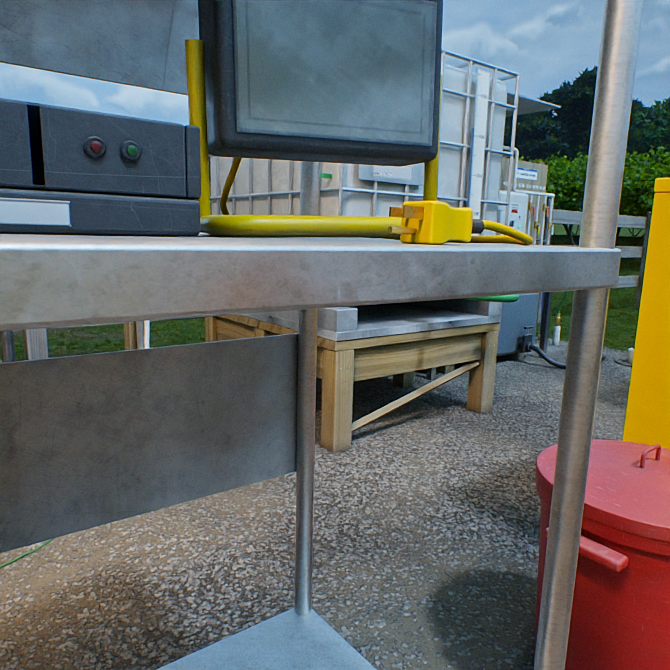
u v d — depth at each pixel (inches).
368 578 55.91
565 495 18.24
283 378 30.01
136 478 25.96
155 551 59.51
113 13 22.17
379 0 17.95
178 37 23.82
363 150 18.73
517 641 47.78
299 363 30.03
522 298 152.49
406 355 95.21
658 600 35.11
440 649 46.60
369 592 53.73
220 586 53.99
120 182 13.18
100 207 13.01
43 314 7.68
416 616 50.54
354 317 85.31
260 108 16.96
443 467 83.18
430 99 19.41
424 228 13.78
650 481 38.02
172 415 26.52
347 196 82.67
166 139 13.66
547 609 19.15
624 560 34.29
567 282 15.47
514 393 123.74
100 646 45.85
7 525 22.95
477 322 103.40
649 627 35.66
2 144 11.66
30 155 11.99
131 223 13.49
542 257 14.55
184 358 26.40
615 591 36.26
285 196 94.01
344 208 82.70
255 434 29.53
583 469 18.02
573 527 18.35
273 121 17.20
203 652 29.64
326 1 17.23
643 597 35.41
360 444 91.30
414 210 13.58
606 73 15.90
